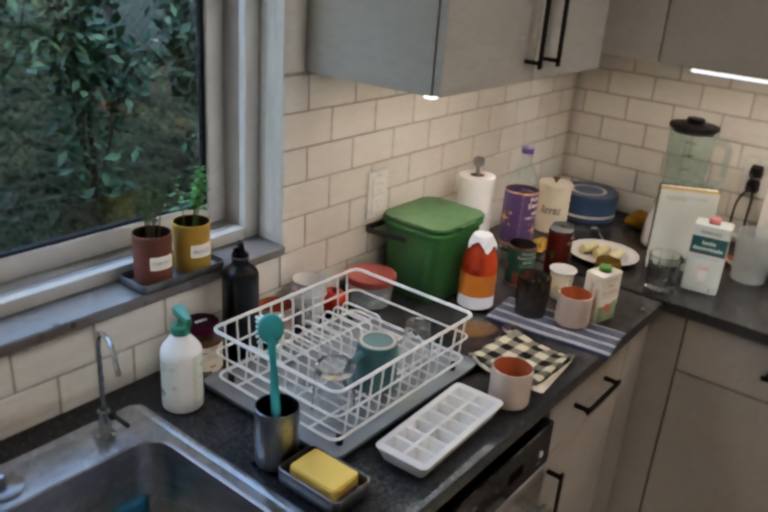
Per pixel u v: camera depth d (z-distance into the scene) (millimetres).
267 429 1210
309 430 1358
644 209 2588
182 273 1506
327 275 1845
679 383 2038
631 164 2575
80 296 1391
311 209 1728
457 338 1717
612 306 1847
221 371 1500
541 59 1578
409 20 1394
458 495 1354
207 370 1478
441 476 1269
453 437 1324
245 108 1588
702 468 2060
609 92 2558
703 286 2032
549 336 1747
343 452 1306
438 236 1777
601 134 2614
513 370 1505
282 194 1643
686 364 2012
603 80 2560
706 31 2006
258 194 1692
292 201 1671
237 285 1493
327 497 1164
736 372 1933
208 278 1525
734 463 1999
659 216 2127
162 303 1466
